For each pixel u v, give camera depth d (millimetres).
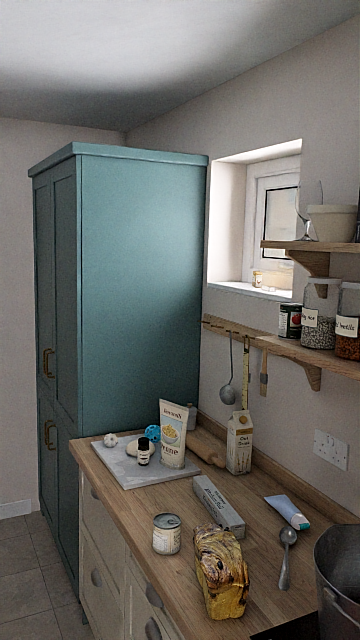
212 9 1393
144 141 2832
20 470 3139
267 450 1887
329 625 1004
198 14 1427
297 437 1722
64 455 2436
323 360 1293
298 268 1676
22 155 2851
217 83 2061
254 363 1939
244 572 1141
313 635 1103
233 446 1837
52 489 2715
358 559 1183
